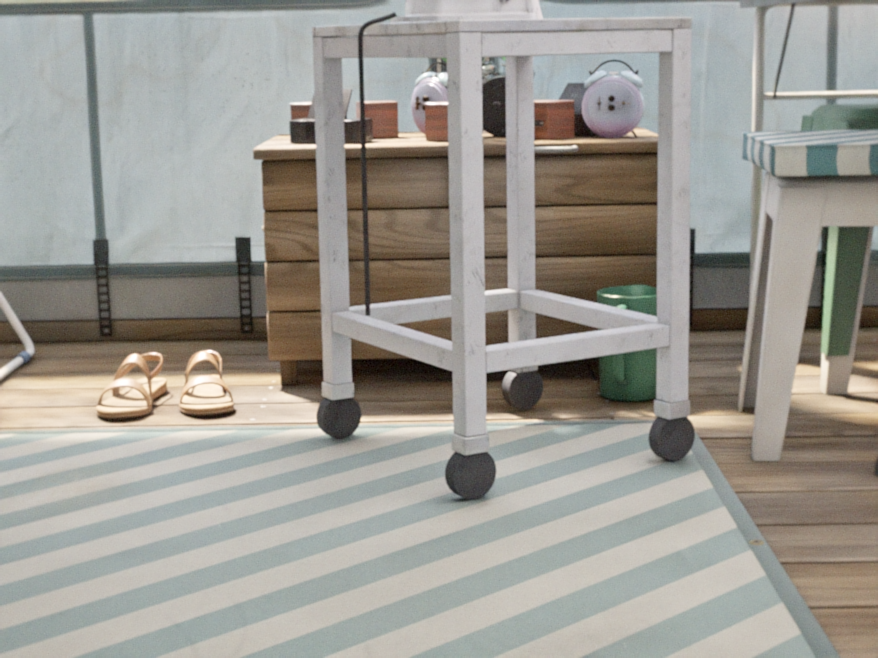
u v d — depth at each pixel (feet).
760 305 8.443
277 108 10.614
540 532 6.459
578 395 8.982
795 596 5.656
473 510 6.781
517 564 6.070
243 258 10.781
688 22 7.121
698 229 10.733
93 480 7.376
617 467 7.415
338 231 7.838
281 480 7.310
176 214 10.756
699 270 10.782
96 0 10.493
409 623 5.476
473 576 5.944
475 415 6.847
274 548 6.323
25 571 6.106
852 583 5.814
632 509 6.748
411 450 7.801
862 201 7.341
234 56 10.560
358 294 9.220
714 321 10.861
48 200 10.757
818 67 10.546
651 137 9.270
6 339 10.931
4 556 6.292
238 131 10.651
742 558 6.086
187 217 10.758
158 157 10.668
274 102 10.606
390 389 9.237
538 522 6.593
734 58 10.533
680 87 7.153
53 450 7.944
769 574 5.893
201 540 6.445
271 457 7.723
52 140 10.680
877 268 10.762
